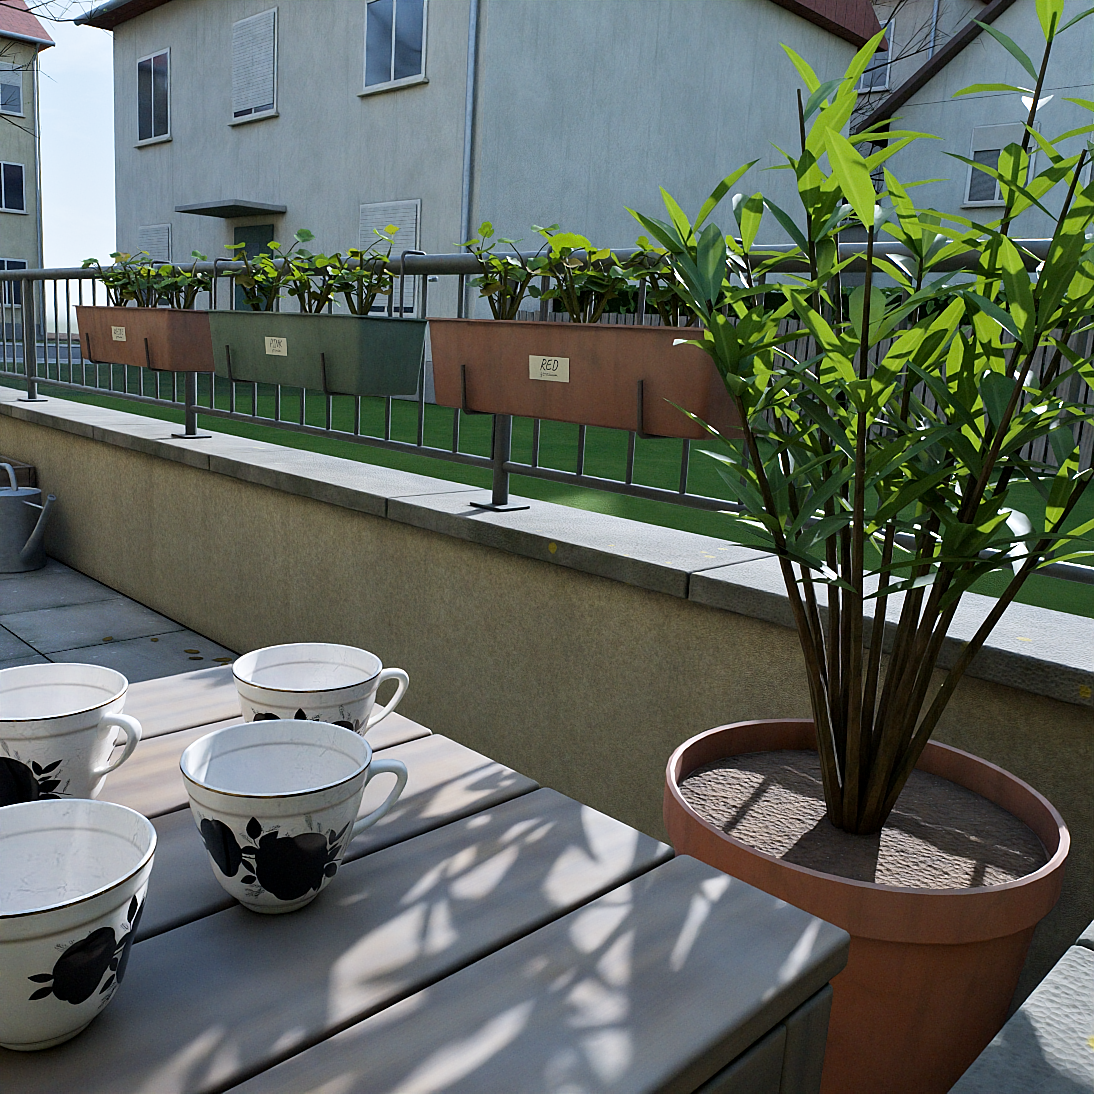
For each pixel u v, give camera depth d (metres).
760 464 0.839
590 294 1.722
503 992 0.410
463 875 0.498
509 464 1.903
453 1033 0.384
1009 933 0.822
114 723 0.503
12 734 0.479
